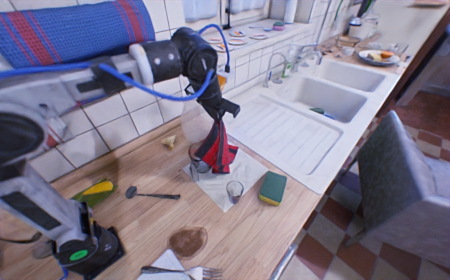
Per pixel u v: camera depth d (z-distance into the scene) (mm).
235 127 816
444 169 1070
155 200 544
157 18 534
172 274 405
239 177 597
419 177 777
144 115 664
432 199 705
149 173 619
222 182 584
